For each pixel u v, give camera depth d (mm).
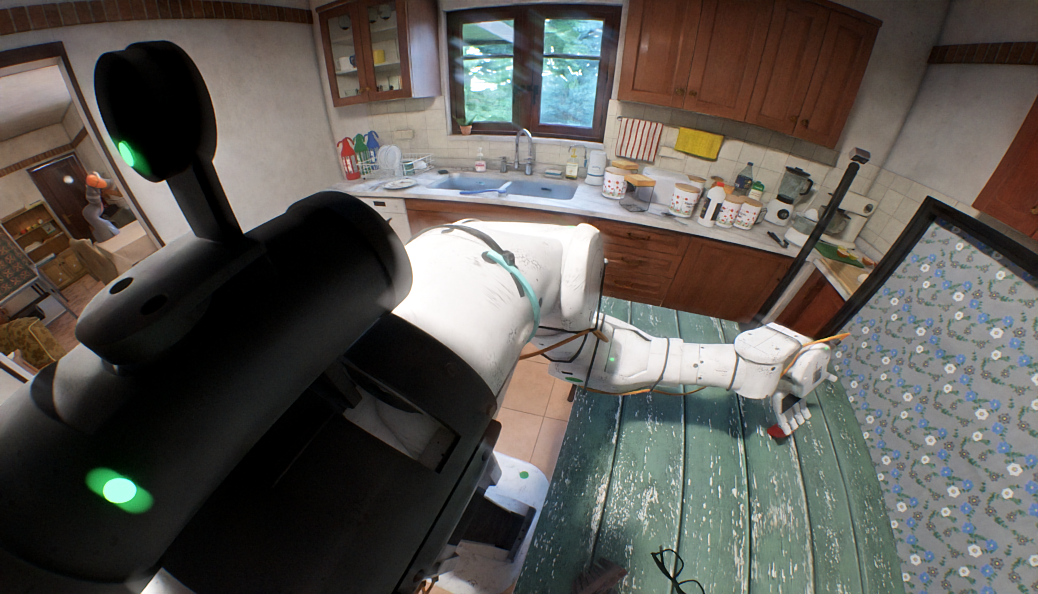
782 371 375
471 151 1816
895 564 239
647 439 581
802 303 1189
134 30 464
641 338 477
